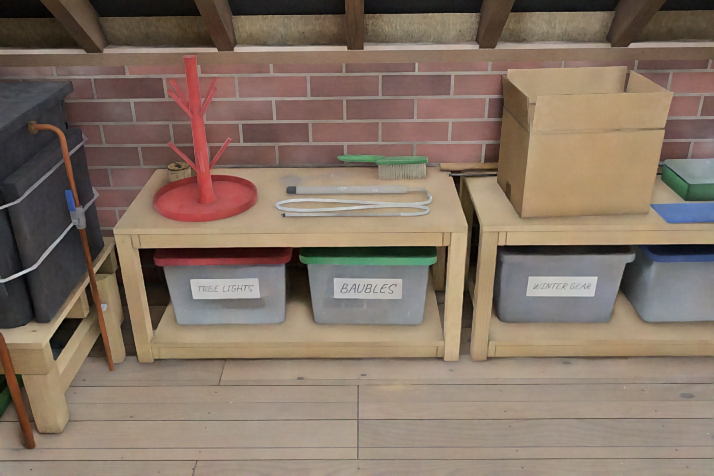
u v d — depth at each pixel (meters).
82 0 1.951
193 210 1.945
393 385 1.952
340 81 2.138
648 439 1.750
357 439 1.778
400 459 1.700
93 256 1.992
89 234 1.972
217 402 1.897
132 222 1.888
